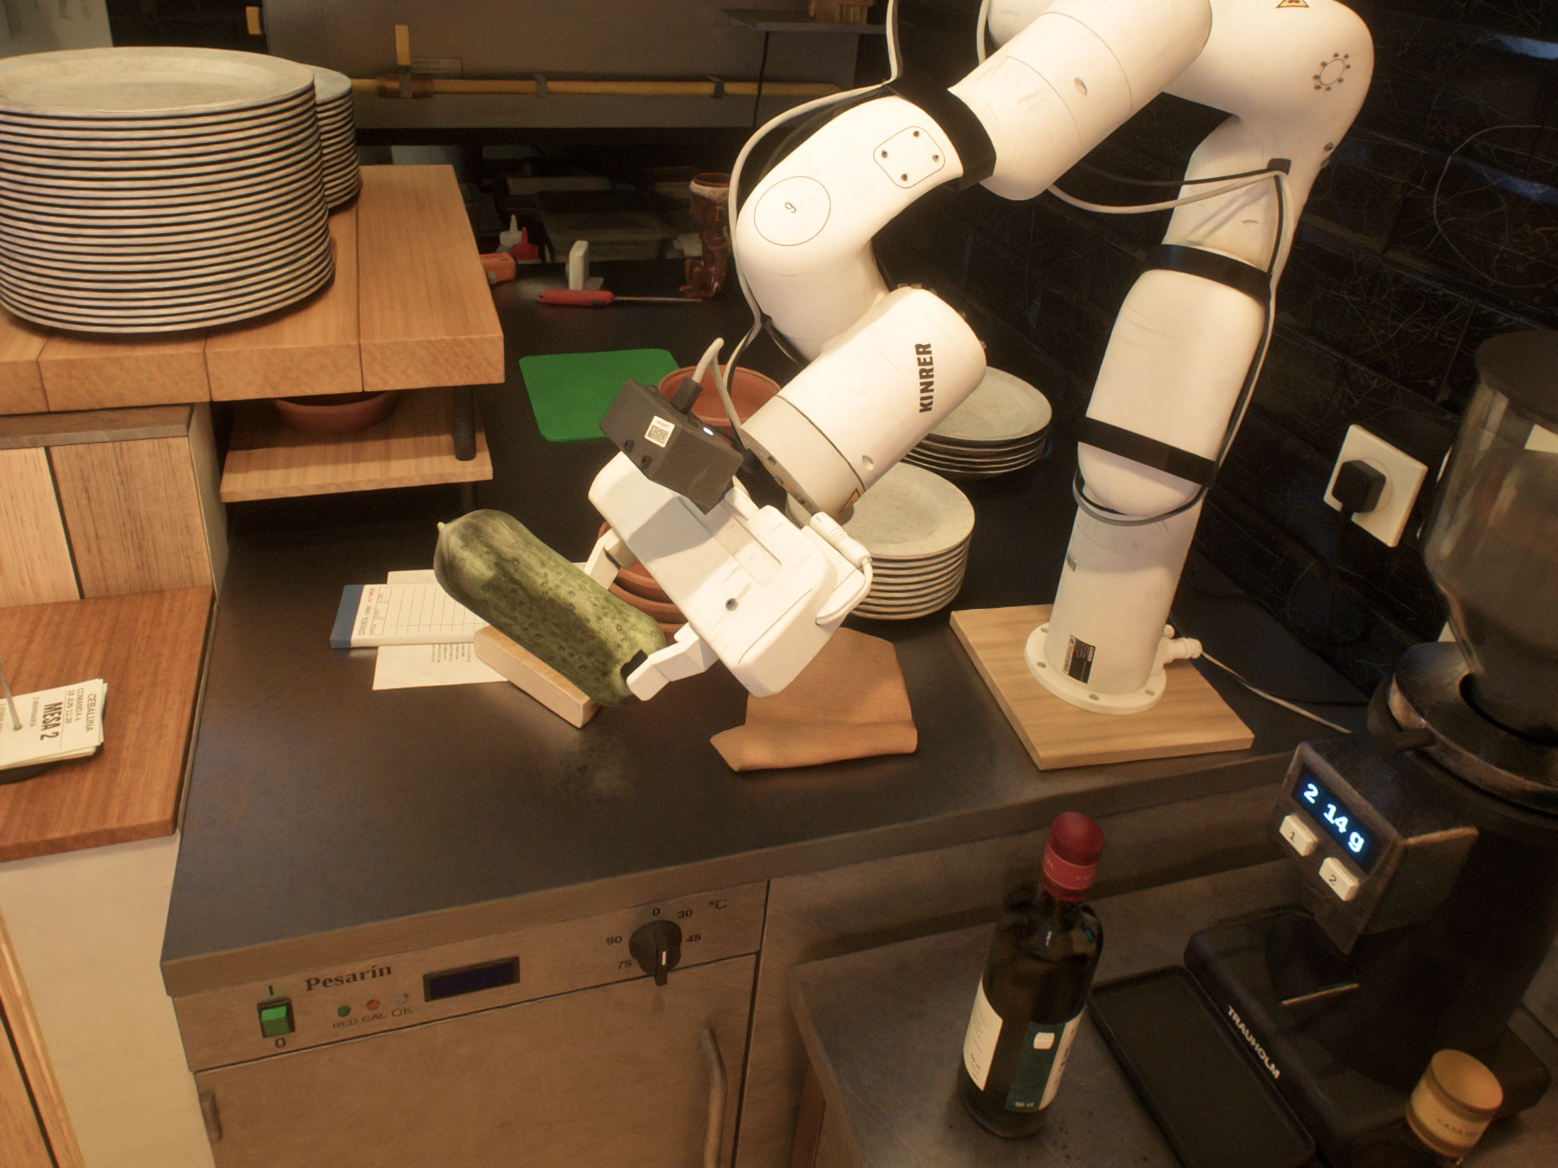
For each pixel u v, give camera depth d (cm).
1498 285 90.7
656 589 100.5
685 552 60.9
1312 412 110.1
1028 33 67.3
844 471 60.4
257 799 86.6
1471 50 91.4
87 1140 97.8
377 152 335.4
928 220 184.2
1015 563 122.2
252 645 102.6
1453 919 71.6
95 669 97.1
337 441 119.0
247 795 86.9
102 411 102.1
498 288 186.4
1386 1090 77.5
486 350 109.7
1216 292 76.3
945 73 176.1
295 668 100.2
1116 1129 79.0
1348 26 69.4
